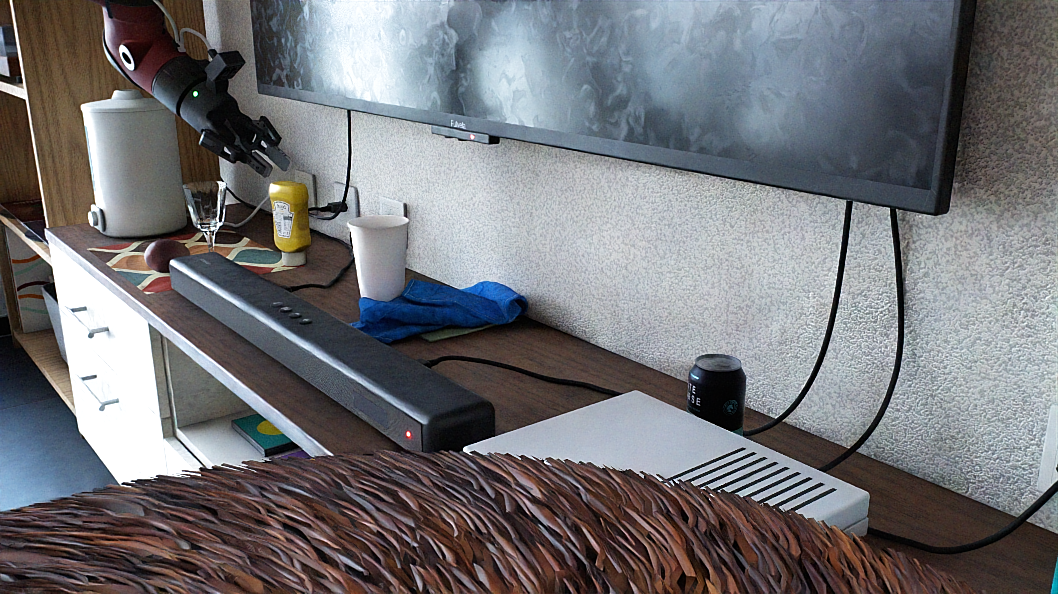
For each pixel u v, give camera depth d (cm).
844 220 90.9
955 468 91.4
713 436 88.6
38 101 200.0
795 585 38.5
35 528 42.9
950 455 91.6
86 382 196.1
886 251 92.9
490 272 148.8
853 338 97.9
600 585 38.6
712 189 109.2
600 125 111.1
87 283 177.8
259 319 125.2
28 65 197.2
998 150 82.4
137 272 166.2
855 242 95.5
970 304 87.1
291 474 47.7
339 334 117.2
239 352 128.4
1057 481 76.1
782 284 103.8
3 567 39.9
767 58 90.6
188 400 154.2
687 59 98.6
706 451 85.6
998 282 84.7
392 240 136.5
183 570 39.7
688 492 46.5
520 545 41.3
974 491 90.3
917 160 80.5
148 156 186.9
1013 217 82.5
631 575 39.2
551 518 43.5
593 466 48.3
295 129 196.1
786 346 105.0
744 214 106.2
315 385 113.6
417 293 139.4
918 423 93.7
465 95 131.8
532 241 138.5
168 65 143.1
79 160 207.6
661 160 104.4
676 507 44.5
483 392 115.0
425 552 41.0
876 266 94.1
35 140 201.4
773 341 106.3
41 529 42.8
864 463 97.1
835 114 85.9
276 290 135.2
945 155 78.7
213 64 140.0
